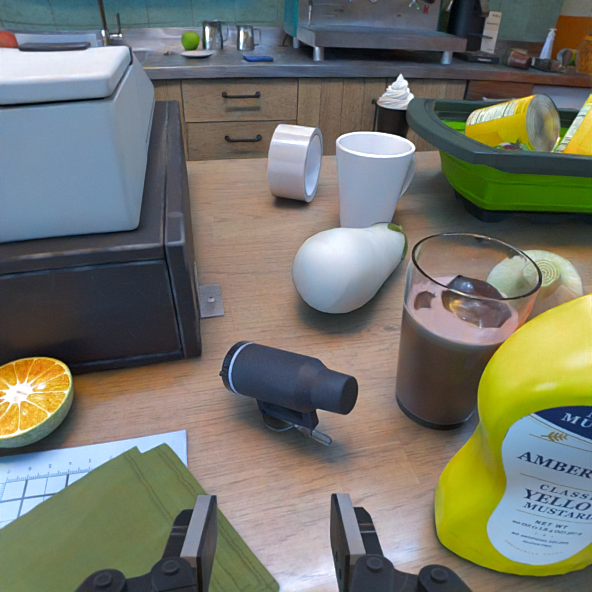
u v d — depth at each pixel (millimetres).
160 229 303
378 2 1862
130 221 293
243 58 1683
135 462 262
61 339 310
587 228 578
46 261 273
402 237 445
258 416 308
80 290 291
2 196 261
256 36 2054
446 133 496
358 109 1801
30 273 276
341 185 505
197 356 351
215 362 349
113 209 285
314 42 1656
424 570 129
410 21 1940
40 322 297
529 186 502
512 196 517
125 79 304
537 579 227
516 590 222
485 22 2162
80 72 240
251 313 401
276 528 247
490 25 2165
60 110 243
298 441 294
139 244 285
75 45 312
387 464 283
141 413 306
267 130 1761
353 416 312
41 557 210
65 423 296
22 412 267
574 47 2263
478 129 599
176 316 326
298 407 259
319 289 353
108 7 1834
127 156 282
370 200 493
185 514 161
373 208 500
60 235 287
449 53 1846
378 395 329
